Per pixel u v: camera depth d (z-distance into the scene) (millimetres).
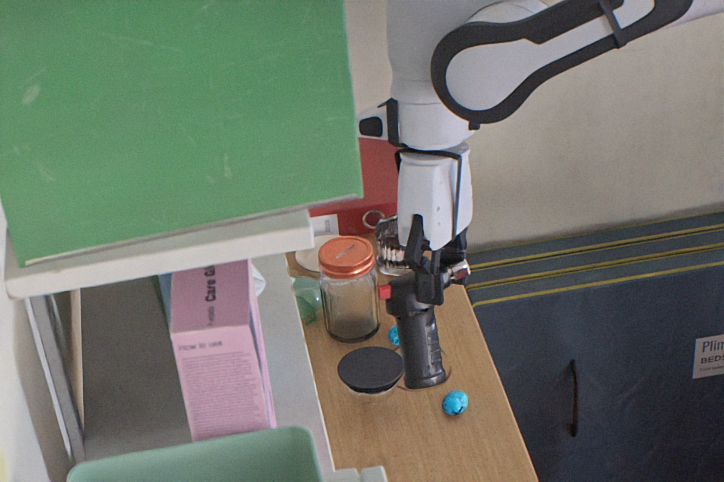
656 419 2573
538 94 2343
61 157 970
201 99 951
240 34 923
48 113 948
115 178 984
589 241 2464
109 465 1001
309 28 925
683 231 2439
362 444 1827
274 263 1497
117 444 1325
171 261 1011
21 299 1182
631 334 2444
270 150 981
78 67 928
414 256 1542
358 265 1889
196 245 1005
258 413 1123
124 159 975
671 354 2476
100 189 989
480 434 1800
